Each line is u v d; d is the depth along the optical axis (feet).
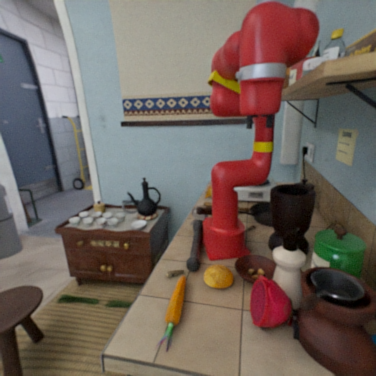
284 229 2.298
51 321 4.722
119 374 3.731
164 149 6.041
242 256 2.229
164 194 6.421
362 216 2.074
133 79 5.681
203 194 4.255
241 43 1.319
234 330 1.607
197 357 1.443
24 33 10.757
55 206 10.678
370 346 1.373
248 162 2.260
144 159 6.246
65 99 12.671
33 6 11.290
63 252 7.050
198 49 5.190
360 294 1.330
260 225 3.038
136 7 5.228
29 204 11.041
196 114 5.603
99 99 6.035
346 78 1.232
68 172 13.027
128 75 5.674
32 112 11.076
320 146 3.496
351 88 1.350
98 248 5.110
